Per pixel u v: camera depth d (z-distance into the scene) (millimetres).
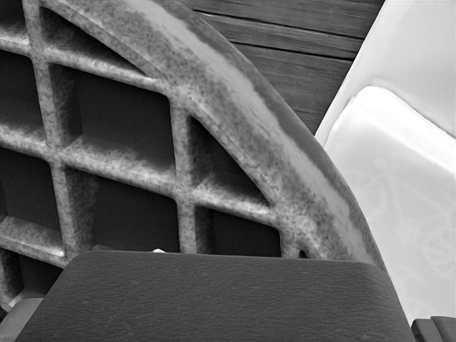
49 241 194
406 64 258
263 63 293
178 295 84
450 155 260
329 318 80
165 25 158
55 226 195
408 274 287
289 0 278
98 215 187
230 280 89
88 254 96
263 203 162
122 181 171
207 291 86
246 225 172
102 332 75
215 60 159
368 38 261
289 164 159
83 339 74
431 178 264
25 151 178
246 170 157
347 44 277
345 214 166
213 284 88
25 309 189
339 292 87
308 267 94
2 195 196
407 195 272
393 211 277
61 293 84
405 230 279
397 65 259
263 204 162
